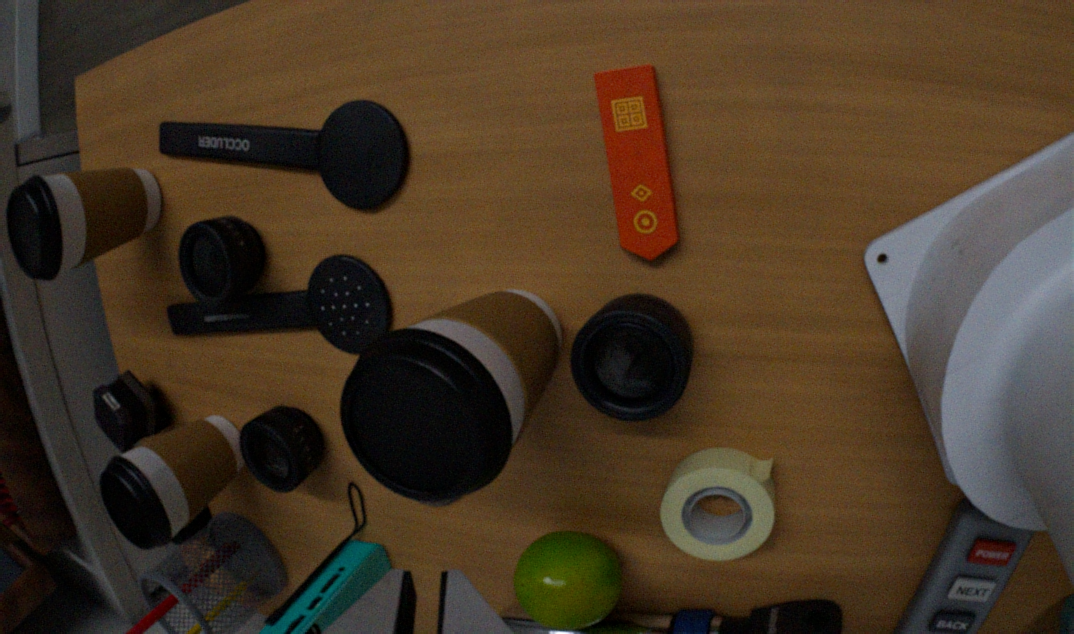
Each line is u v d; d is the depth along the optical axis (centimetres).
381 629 13.7
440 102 28.7
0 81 134.8
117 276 41.4
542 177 28.3
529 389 23.8
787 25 22.8
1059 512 11.7
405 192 30.8
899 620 29.3
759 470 28.2
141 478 31.9
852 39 22.1
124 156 37.3
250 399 39.5
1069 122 19.5
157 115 35.1
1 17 127.9
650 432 30.6
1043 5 18.2
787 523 29.7
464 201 29.9
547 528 34.5
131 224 34.3
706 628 30.4
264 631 30.7
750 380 28.1
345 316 33.7
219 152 33.1
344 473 38.5
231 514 44.3
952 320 18.1
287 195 33.2
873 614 29.7
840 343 26.2
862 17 21.6
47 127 152.9
